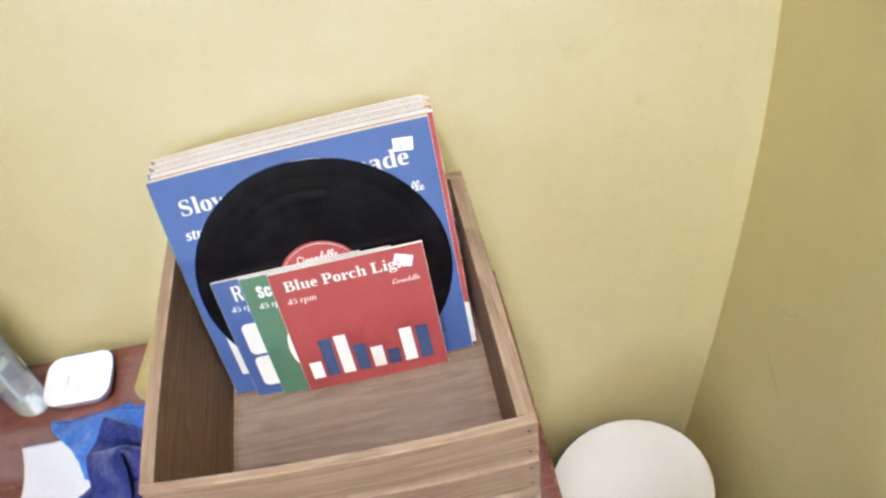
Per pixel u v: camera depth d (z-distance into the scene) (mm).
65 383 903
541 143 845
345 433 796
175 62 682
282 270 757
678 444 1238
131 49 659
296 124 725
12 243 801
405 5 687
